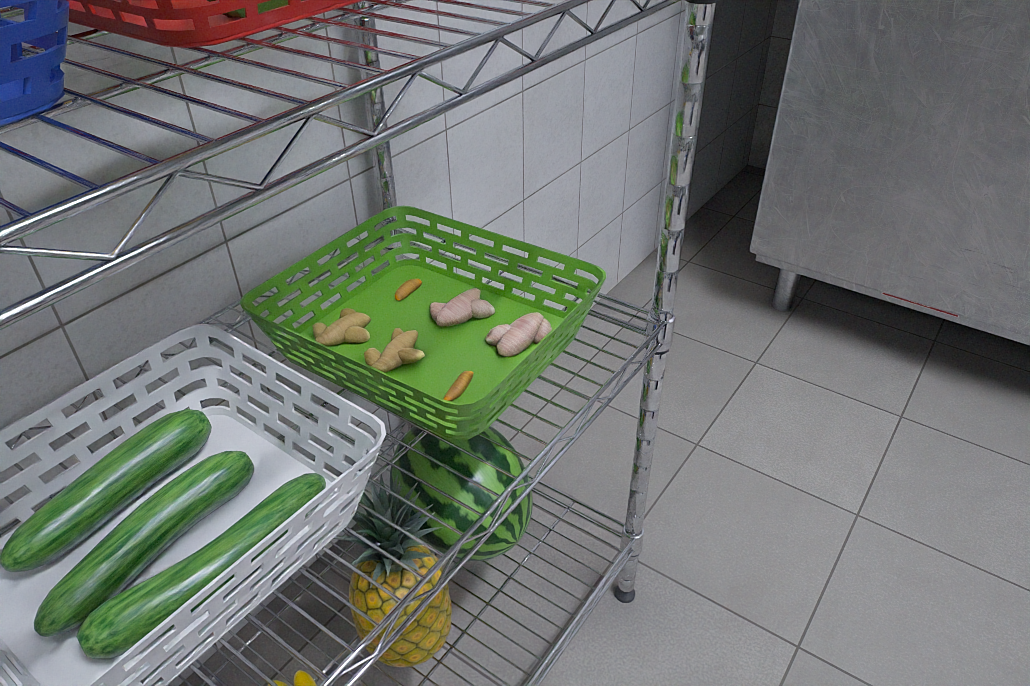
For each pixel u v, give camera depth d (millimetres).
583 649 1103
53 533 570
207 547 552
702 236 2052
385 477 1318
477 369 769
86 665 520
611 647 1104
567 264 815
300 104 332
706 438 1442
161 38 397
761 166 2382
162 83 739
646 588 1182
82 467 641
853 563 1211
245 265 903
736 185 2294
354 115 962
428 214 899
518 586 1190
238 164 845
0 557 559
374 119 942
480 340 807
